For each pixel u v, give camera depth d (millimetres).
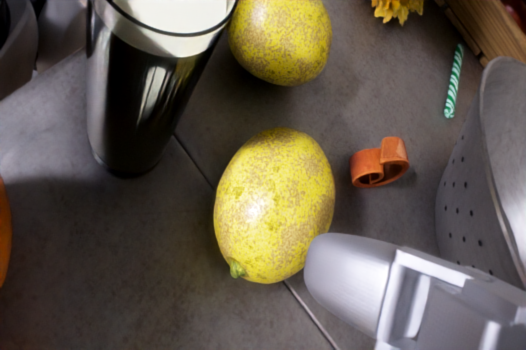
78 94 264
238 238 225
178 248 257
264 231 219
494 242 264
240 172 231
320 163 243
